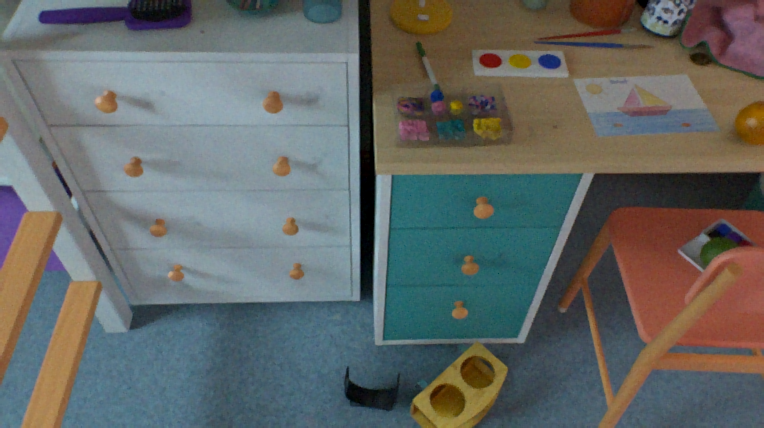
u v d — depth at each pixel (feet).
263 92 3.524
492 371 5.014
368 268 5.648
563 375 5.062
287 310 5.355
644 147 3.425
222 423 4.737
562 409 4.886
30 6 3.499
